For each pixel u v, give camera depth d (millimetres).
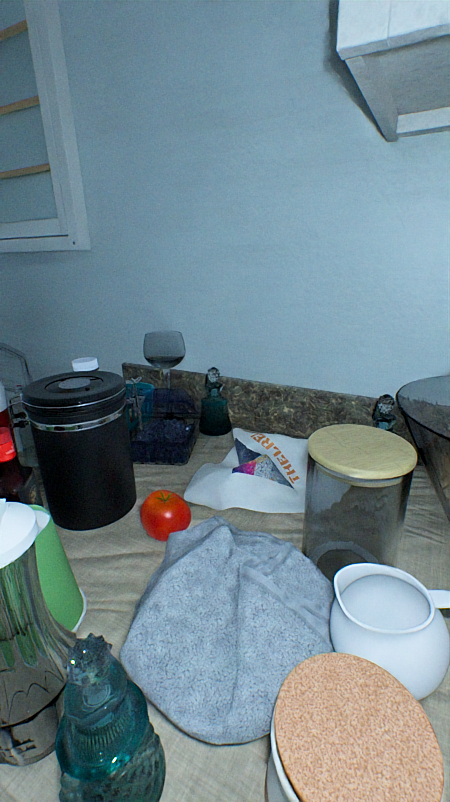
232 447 710
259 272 696
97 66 715
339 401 683
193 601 323
